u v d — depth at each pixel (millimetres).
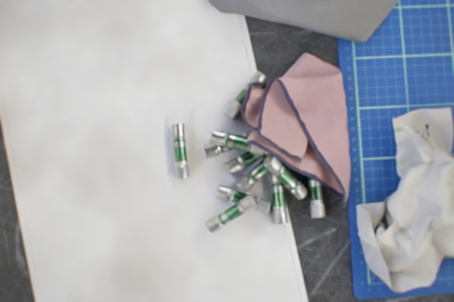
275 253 800
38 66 819
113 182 807
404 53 819
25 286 798
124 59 820
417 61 818
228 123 813
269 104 798
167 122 813
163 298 795
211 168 808
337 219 805
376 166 807
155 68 819
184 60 820
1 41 822
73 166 809
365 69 817
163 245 801
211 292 796
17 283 798
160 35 822
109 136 812
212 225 788
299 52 822
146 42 822
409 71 817
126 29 823
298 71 806
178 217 803
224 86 817
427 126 808
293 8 800
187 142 811
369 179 806
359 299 796
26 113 814
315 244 802
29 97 816
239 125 813
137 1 826
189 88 817
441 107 813
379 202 804
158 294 796
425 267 766
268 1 801
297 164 792
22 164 809
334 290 797
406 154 785
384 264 762
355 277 796
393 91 815
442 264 797
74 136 812
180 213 804
